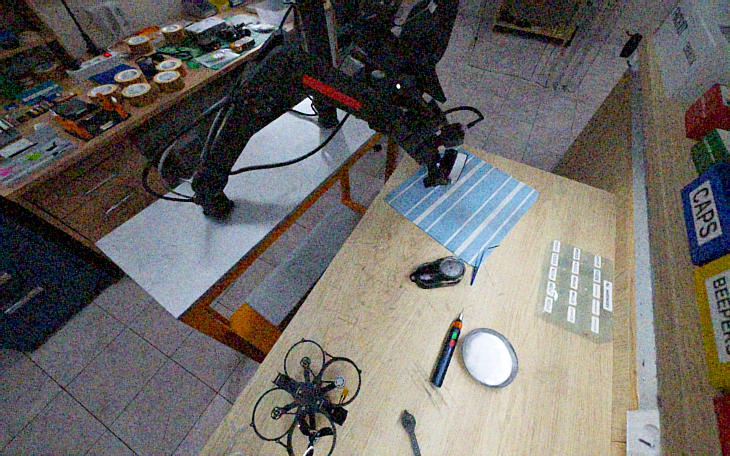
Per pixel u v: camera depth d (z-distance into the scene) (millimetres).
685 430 188
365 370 543
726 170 279
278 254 1656
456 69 2976
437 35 1649
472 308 617
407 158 894
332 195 1928
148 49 1509
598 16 3269
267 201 730
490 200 793
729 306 212
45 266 1220
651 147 370
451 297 631
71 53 1465
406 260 683
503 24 3442
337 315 603
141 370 1294
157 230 672
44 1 1321
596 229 747
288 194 745
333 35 2168
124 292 1506
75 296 1372
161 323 1416
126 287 1522
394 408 508
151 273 608
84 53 1508
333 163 817
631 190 757
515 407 513
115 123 1150
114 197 1255
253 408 504
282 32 454
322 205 1876
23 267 1155
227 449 471
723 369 198
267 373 537
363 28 458
